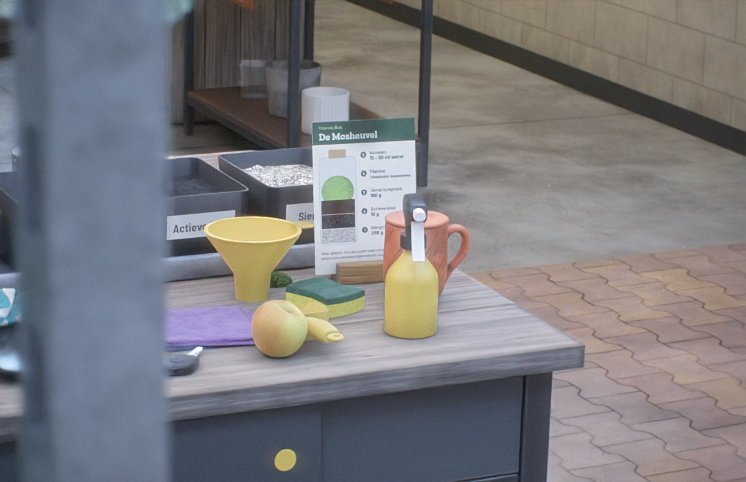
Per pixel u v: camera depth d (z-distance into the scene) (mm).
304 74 7489
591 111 8569
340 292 2890
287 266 3076
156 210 523
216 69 8137
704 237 6802
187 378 2628
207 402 2587
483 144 7965
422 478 2781
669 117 8334
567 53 9006
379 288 3007
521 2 9323
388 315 2801
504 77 9180
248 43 8164
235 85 8186
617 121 8404
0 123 8125
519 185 7387
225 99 7809
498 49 9551
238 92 7931
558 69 9085
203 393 2582
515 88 8963
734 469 4893
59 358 523
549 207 7113
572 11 8935
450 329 2838
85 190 514
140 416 535
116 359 529
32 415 547
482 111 8514
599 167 7666
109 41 507
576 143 8020
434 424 2768
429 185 7356
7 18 10314
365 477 2745
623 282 6306
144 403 535
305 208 3098
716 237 6806
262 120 7489
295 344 2691
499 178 7475
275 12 8185
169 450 2598
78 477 533
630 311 6036
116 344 528
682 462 4931
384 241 2924
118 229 521
